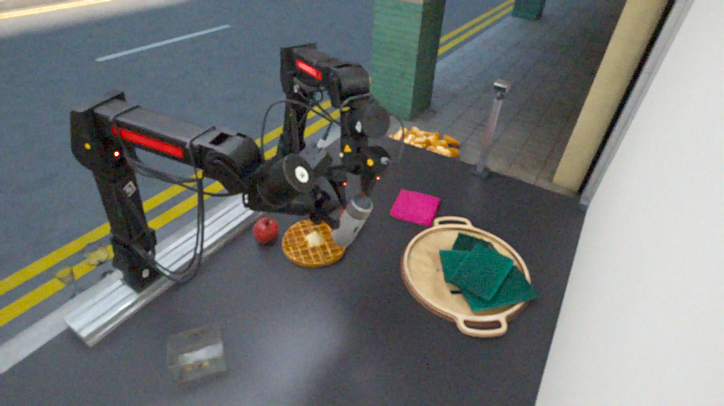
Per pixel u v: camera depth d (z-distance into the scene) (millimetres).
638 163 718
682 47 762
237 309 889
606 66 2100
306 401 733
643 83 991
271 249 1042
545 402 660
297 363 791
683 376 263
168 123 594
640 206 571
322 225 1099
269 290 934
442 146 2804
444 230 1115
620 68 2070
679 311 308
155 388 743
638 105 1015
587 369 494
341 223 826
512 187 1301
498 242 1074
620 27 1982
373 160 701
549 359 791
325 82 781
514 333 862
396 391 753
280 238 1076
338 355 808
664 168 527
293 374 773
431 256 1033
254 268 987
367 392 749
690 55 660
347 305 907
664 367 295
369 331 855
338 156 1422
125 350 802
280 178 551
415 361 803
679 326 298
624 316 437
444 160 1423
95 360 783
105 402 720
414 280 967
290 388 751
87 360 783
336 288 945
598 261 710
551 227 1147
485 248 1027
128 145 670
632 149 848
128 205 690
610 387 389
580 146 2384
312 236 1035
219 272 974
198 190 605
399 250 1053
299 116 1035
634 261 486
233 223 1059
